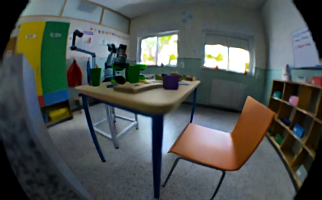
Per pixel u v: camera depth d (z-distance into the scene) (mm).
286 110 576
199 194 448
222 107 2090
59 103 1276
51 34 609
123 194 440
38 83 643
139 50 2876
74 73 1470
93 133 602
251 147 239
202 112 1991
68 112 1272
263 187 270
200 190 480
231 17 1371
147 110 213
